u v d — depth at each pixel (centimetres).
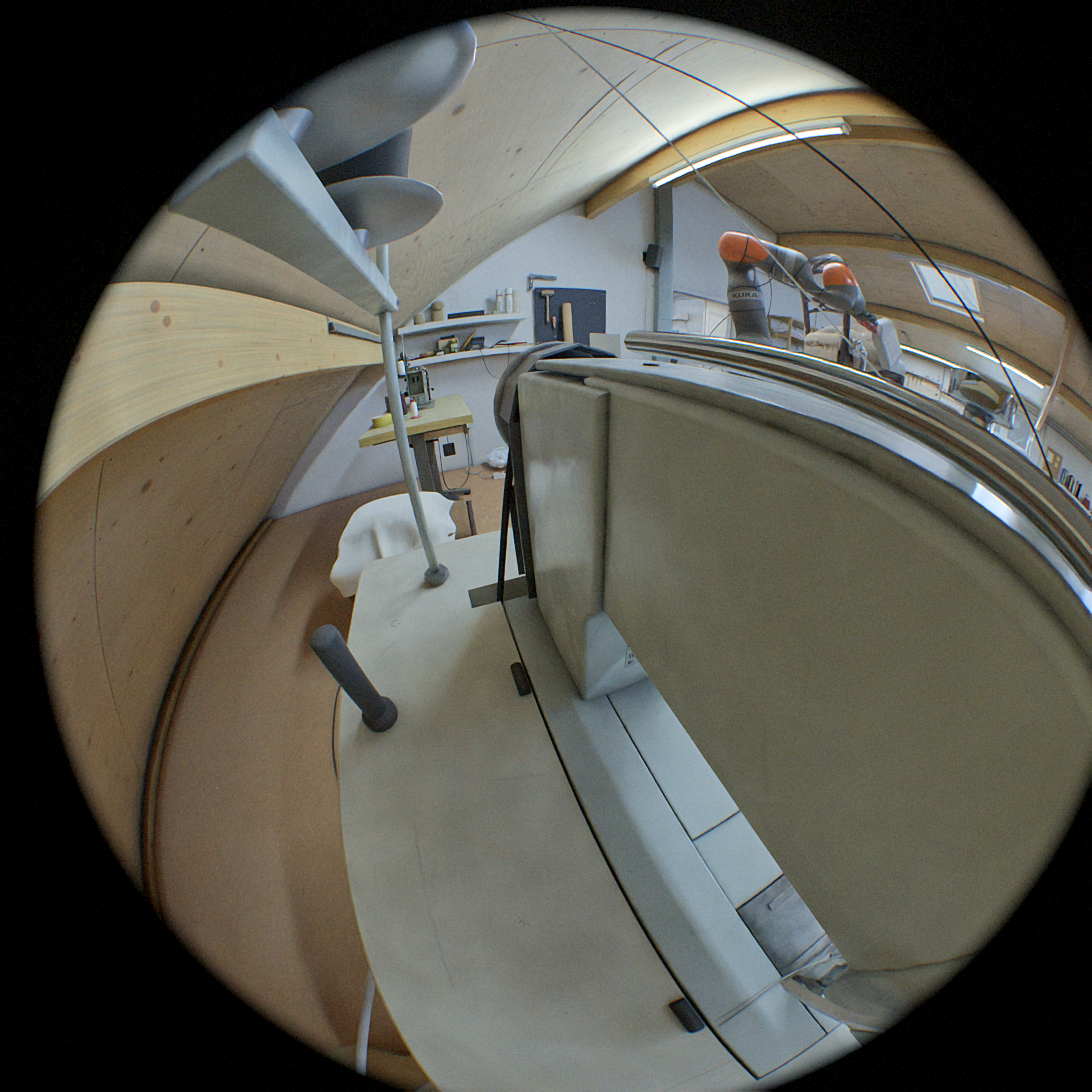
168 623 65.7
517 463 27.3
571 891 14.5
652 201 204.1
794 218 196.3
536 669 29.3
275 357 41.1
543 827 18.2
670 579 11.1
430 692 26.8
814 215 170.5
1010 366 118.5
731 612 8.5
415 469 286.7
